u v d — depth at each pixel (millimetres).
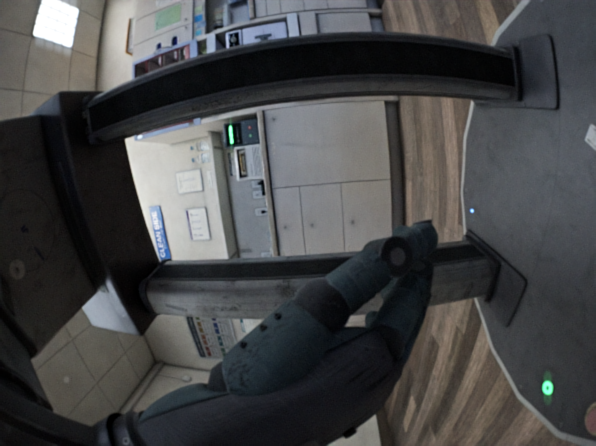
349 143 1471
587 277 146
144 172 2283
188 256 2443
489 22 425
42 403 83
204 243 2390
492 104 300
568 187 179
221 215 2056
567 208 184
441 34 704
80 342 1751
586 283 147
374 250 92
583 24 75
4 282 170
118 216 384
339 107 1425
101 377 1882
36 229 252
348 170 1509
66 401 1300
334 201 1561
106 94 270
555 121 181
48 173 276
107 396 1854
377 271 88
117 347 2268
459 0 506
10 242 200
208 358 2740
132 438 51
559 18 106
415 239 96
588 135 132
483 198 384
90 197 317
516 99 231
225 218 2142
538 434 263
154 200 2340
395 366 74
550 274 214
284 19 1340
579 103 132
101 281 354
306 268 417
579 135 146
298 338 74
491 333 345
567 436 93
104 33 1932
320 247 1637
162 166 2251
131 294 396
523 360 241
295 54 247
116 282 361
